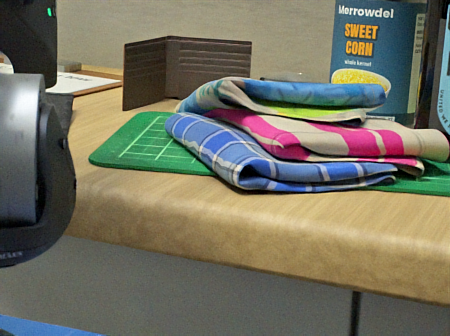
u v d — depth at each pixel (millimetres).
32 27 542
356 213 587
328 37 958
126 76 830
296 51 974
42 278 672
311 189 623
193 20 1007
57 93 823
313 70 972
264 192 620
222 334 629
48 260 667
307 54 970
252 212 582
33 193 353
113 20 1041
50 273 669
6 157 349
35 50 557
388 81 784
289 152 632
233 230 582
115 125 783
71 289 665
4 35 542
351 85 703
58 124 377
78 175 635
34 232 362
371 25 776
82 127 770
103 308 659
